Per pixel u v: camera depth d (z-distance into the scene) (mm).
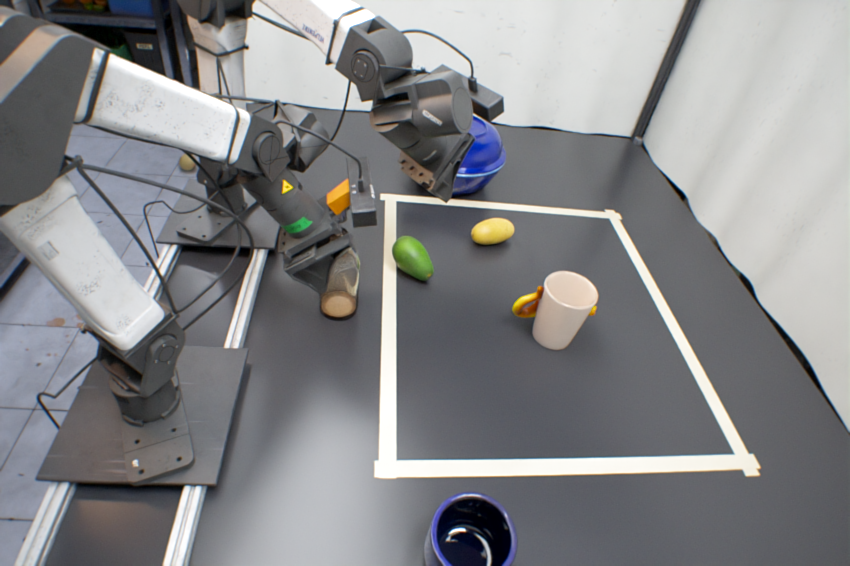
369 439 641
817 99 835
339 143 1184
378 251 914
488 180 1052
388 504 583
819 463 696
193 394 625
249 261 536
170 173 2427
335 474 602
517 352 780
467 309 835
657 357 809
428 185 711
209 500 559
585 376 762
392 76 585
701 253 1043
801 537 611
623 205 1143
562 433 683
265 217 903
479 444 656
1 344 1602
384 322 790
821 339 825
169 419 586
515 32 1215
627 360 796
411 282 865
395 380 713
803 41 860
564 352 792
